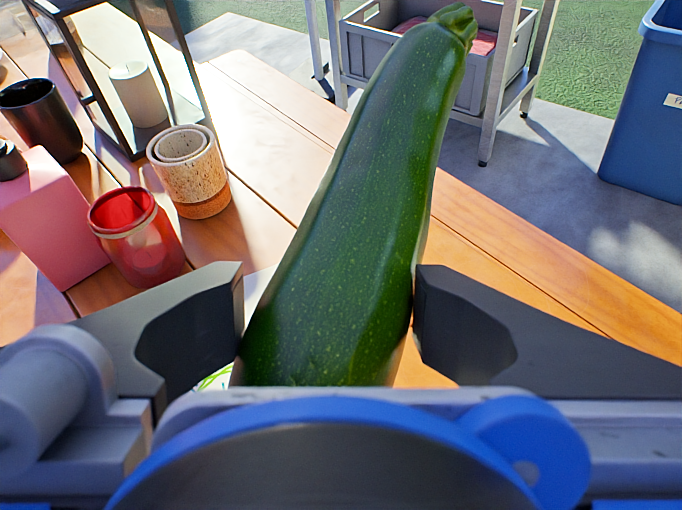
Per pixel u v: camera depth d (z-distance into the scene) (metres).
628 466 0.067
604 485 0.068
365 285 0.138
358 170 0.160
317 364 0.127
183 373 0.118
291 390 0.056
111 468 0.064
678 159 1.466
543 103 2.018
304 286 0.139
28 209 0.454
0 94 0.624
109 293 0.523
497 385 0.080
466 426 0.053
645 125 1.456
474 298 0.122
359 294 0.137
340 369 0.127
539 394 0.078
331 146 1.164
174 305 0.112
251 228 0.572
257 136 0.696
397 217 0.152
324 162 0.644
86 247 0.518
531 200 1.645
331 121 1.232
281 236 0.560
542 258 0.885
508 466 0.050
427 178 0.167
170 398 0.113
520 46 1.689
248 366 0.132
